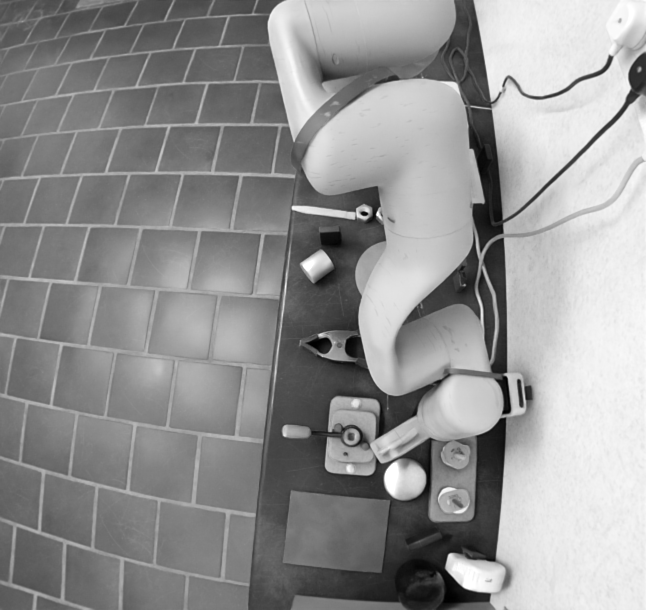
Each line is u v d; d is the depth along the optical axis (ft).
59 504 4.756
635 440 1.151
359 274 2.643
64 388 5.182
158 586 4.455
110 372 5.221
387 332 1.378
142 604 4.386
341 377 2.486
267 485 2.334
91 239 5.759
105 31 7.076
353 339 2.544
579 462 1.487
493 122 2.931
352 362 2.458
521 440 2.107
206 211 5.775
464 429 1.442
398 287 1.330
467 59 3.063
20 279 5.661
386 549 2.205
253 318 5.333
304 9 1.069
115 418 5.060
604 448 1.328
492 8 2.804
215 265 5.550
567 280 1.773
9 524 4.676
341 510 2.267
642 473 1.080
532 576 1.659
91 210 5.892
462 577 1.844
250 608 2.138
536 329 2.081
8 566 4.512
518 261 2.401
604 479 1.288
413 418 1.918
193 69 6.551
